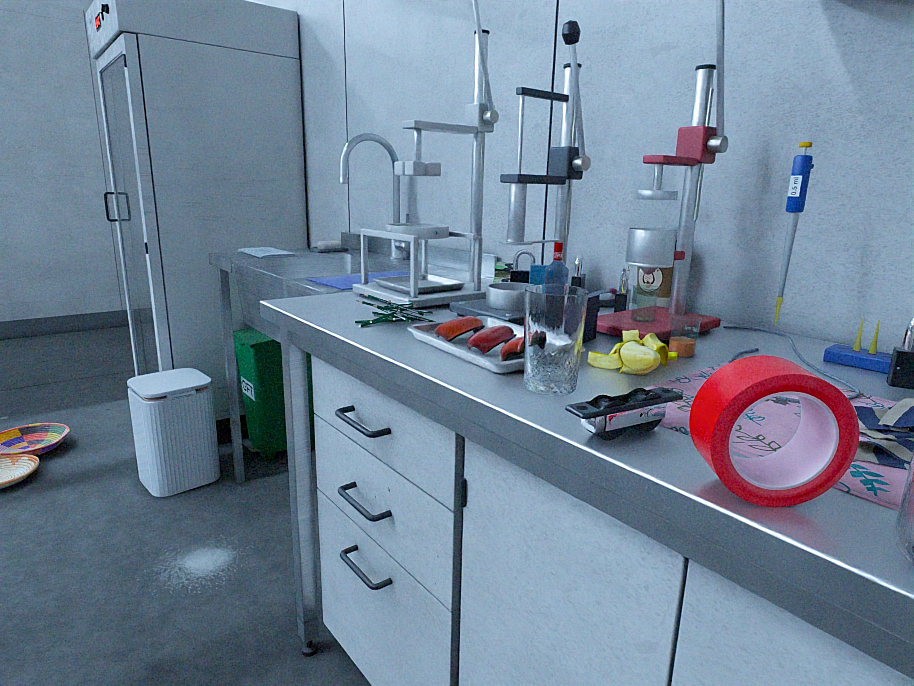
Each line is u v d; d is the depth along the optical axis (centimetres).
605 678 68.0
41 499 208.8
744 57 104.6
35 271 417.1
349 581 123.3
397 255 194.3
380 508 107.1
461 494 84.6
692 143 98.3
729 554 49.8
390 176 201.0
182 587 165.3
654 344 78.7
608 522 64.2
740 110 106.4
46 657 140.0
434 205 183.5
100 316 448.3
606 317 102.6
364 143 211.3
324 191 241.7
